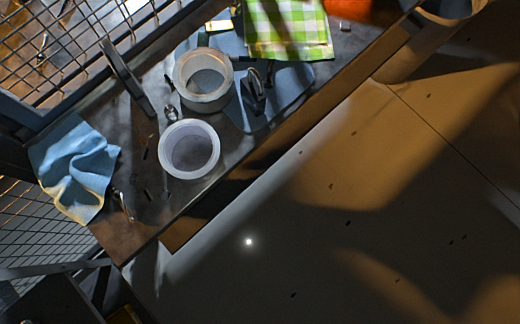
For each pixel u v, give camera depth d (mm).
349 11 629
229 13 612
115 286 1341
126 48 579
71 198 548
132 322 1305
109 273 1353
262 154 996
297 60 598
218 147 523
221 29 615
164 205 550
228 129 578
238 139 574
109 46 450
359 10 629
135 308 1321
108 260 1358
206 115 585
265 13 623
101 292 1337
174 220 557
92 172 552
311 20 620
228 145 571
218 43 613
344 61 604
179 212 547
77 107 590
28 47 622
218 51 555
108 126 583
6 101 475
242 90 549
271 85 577
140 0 642
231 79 542
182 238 944
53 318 970
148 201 552
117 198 542
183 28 625
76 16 636
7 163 593
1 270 762
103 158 558
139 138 574
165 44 618
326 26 619
